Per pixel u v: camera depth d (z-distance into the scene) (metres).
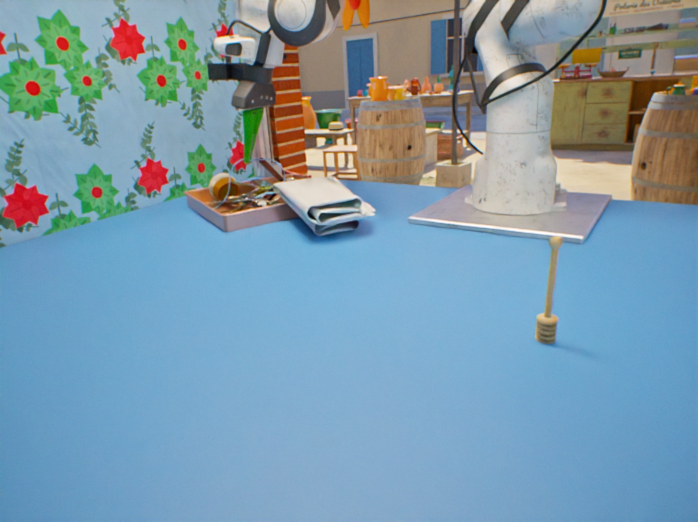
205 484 0.356
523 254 0.739
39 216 1.011
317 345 0.529
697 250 0.708
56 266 0.833
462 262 0.725
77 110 1.041
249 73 0.964
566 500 0.322
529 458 0.358
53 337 0.588
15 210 0.973
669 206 0.918
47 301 0.693
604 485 0.331
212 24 1.289
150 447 0.396
